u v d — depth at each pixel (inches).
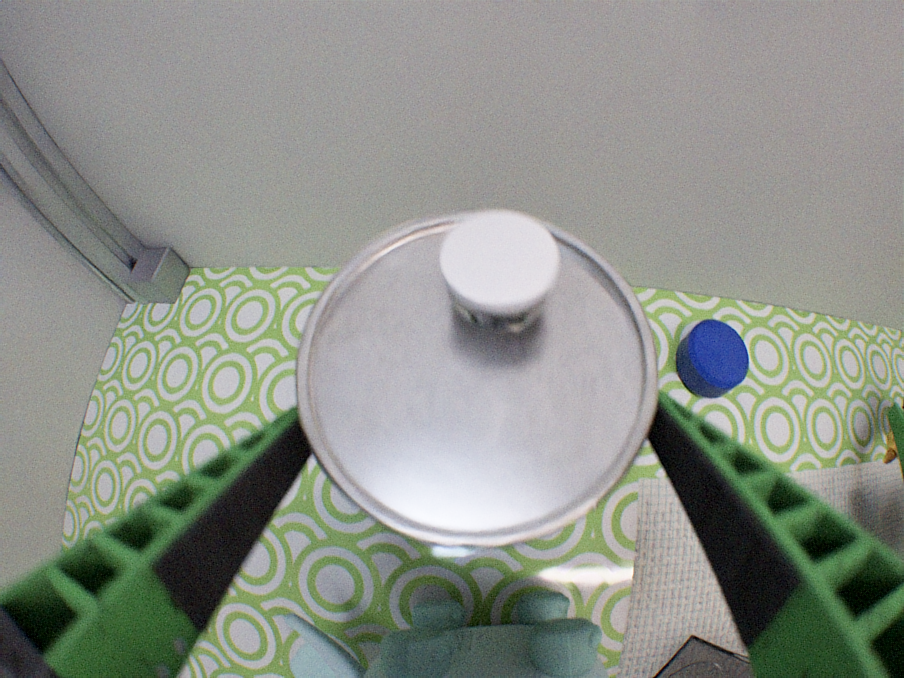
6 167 4.37
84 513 7.73
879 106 2.71
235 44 4.57
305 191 8.00
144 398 9.39
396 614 6.64
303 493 7.95
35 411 7.06
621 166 6.30
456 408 3.46
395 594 6.84
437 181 7.43
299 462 3.44
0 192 4.85
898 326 7.55
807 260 6.89
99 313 9.92
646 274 9.00
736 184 5.84
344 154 6.97
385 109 5.95
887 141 3.14
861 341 7.90
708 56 3.83
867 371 7.43
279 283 10.66
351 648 6.30
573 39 4.30
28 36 2.49
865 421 6.80
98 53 3.89
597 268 3.91
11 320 6.10
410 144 6.64
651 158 5.95
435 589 6.85
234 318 10.29
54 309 7.87
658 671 5.33
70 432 8.53
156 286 9.88
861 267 6.26
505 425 3.35
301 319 10.01
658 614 5.99
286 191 8.02
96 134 5.87
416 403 3.51
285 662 6.10
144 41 4.05
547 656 3.46
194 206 8.57
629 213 7.32
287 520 7.68
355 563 7.19
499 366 3.60
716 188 6.09
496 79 5.19
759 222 6.46
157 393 9.42
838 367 7.71
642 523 6.98
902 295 6.27
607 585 6.50
